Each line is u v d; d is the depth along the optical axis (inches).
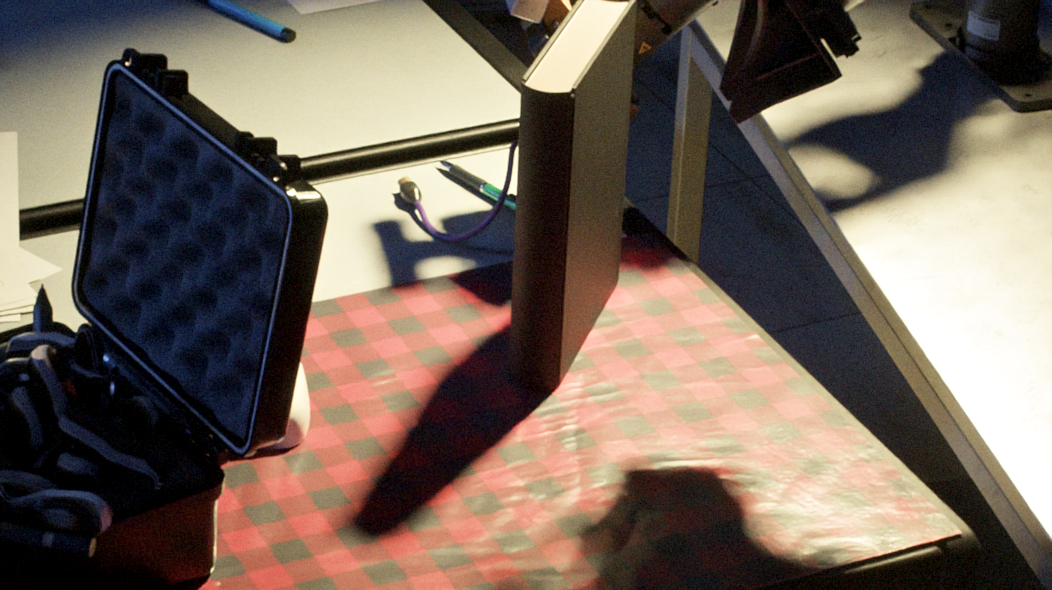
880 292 83.10
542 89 75.55
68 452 69.32
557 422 78.62
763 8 74.37
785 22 75.20
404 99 95.07
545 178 76.47
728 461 77.32
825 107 93.01
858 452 77.97
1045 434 76.84
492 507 75.01
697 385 80.55
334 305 83.46
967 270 84.26
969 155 90.54
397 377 80.25
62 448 71.05
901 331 81.72
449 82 96.29
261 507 74.57
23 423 70.19
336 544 73.31
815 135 91.28
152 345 73.97
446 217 88.31
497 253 86.54
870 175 89.11
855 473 77.08
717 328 83.25
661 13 85.50
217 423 71.56
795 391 80.49
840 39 75.62
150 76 72.38
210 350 71.92
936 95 94.10
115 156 74.67
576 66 76.80
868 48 96.95
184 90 72.71
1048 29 98.85
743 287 143.43
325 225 68.78
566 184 76.69
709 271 144.66
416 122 93.69
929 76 95.30
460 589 71.88
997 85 94.12
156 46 97.72
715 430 78.61
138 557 69.91
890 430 132.74
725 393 80.25
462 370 80.71
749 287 143.46
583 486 76.02
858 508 75.67
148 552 70.03
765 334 83.14
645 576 72.68
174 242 72.47
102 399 72.75
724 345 82.45
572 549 73.55
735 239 147.60
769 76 75.98
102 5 100.33
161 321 73.72
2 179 89.15
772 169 91.89
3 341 75.69
